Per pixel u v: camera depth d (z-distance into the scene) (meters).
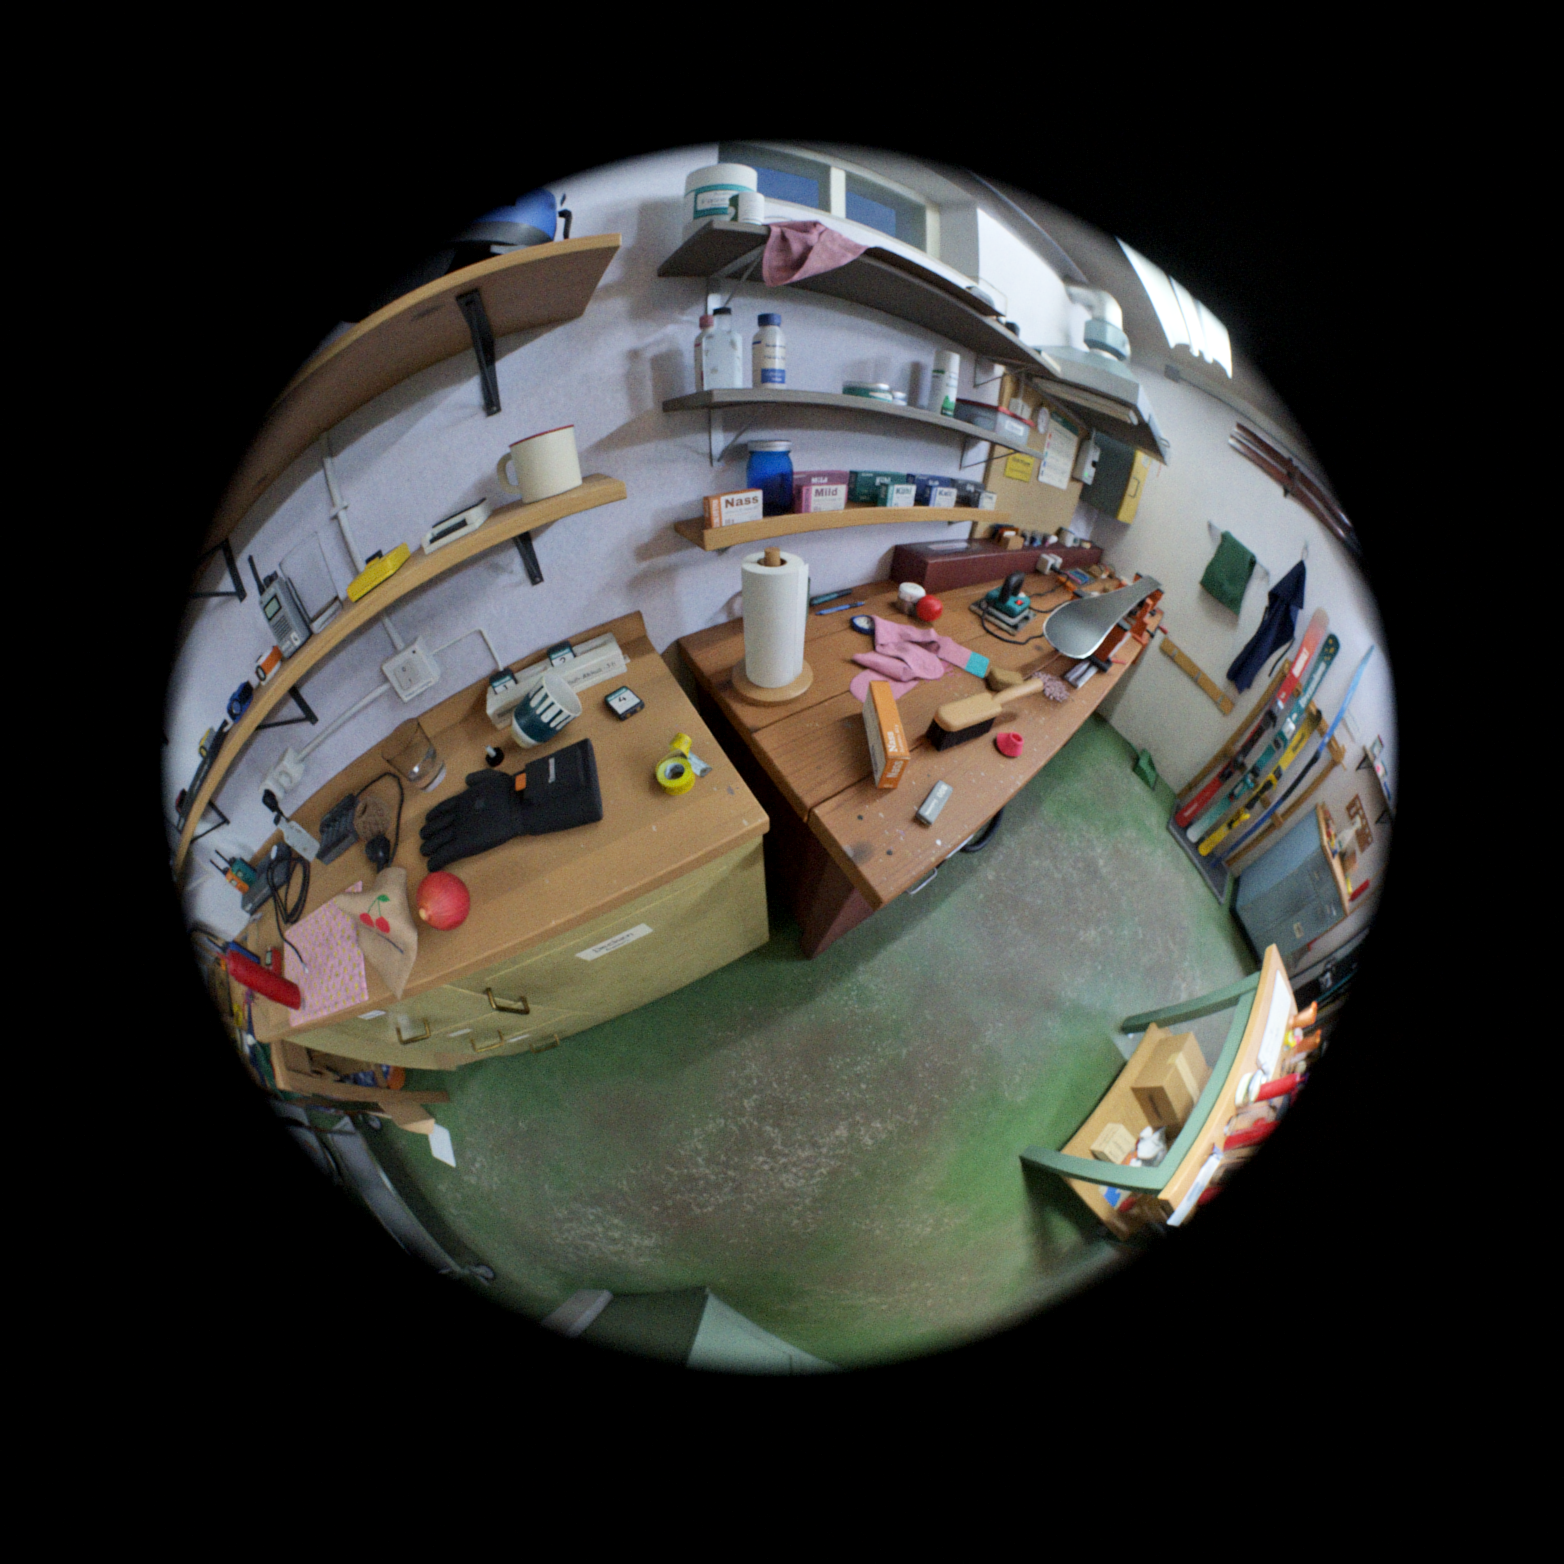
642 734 0.509
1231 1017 0.545
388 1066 0.471
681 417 0.416
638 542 0.547
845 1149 0.698
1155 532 1.051
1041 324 0.368
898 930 1.171
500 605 0.473
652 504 0.510
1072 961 1.023
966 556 0.846
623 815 0.428
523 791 0.402
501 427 0.279
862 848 0.451
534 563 0.460
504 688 0.510
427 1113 0.494
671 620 0.697
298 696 0.254
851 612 0.799
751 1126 0.757
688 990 1.039
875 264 0.165
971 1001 0.990
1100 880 1.220
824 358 0.413
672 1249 0.391
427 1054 0.604
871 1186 0.596
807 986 1.059
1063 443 0.787
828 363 0.424
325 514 0.154
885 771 0.473
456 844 0.351
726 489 0.555
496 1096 0.673
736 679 0.619
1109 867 1.253
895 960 1.105
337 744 0.365
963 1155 0.627
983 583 0.977
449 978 0.288
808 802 0.492
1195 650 1.123
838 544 0.773
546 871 0.376
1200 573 0.908
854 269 0.187
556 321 0.189
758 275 0.222
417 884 0.338
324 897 0.276
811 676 0.630
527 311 0.128
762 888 0.652
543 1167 0.532
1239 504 0.463
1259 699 0.784
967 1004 0.985
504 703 0.492
